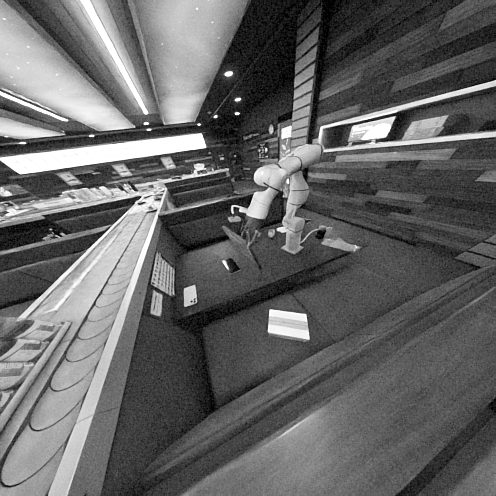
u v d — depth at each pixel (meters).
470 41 0.912
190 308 0.710
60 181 5.257
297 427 0.209
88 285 0.577
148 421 0.351
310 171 2.497
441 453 0.208
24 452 0.235
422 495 0.173
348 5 1.269
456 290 0.469
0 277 1.033
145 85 2.344
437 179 1.299
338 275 1.033
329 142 2.136
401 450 0.183
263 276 0.824
